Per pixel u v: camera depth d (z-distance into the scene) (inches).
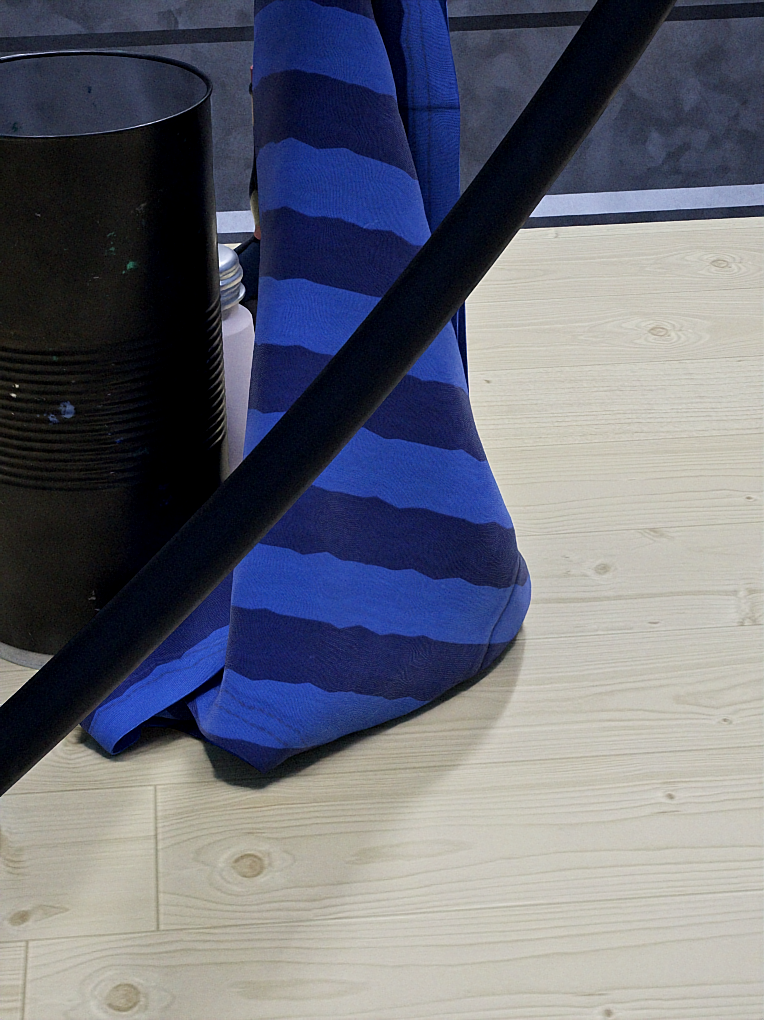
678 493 41.70
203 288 35.57
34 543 36.07
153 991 30.11
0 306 34.62
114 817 33.46
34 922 31.40
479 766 34.38
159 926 31.27
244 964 30.54
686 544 40.08
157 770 34.46
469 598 35.53
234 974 30.37
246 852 32.66
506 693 36.09
